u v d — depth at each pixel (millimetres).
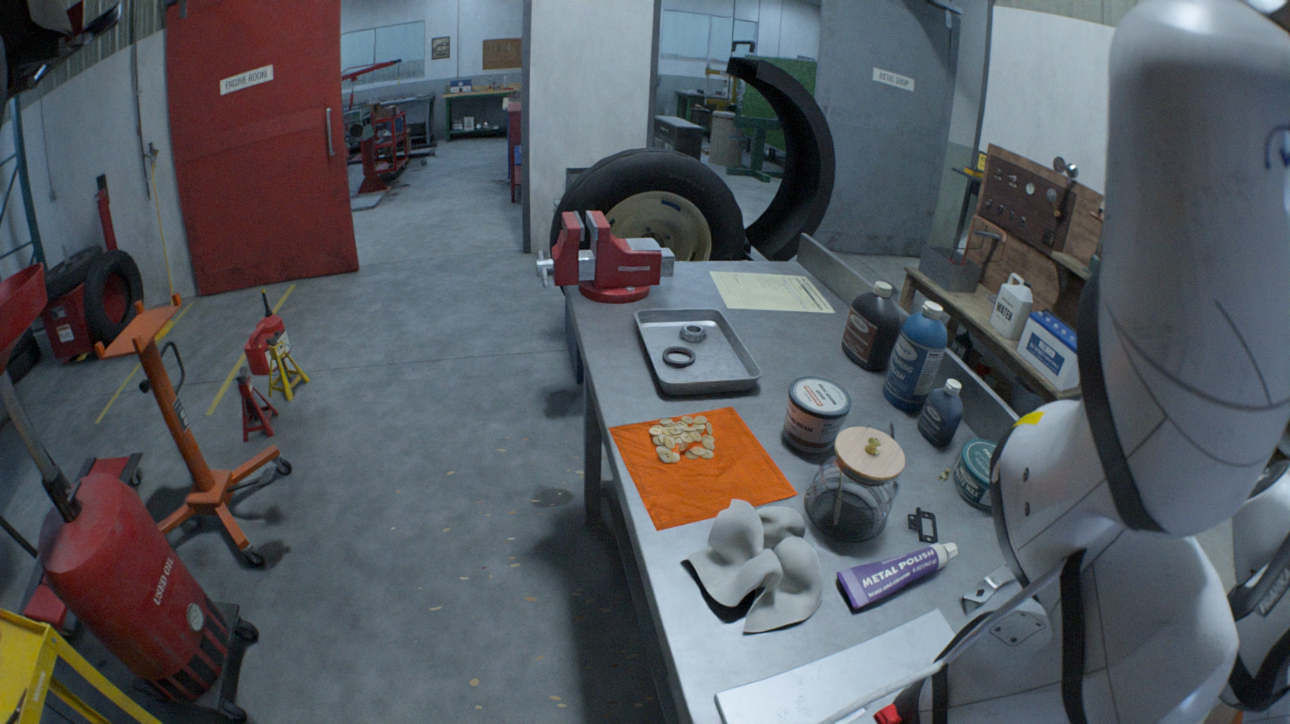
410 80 8146
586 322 1126
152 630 767
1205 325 72
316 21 2451
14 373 2093
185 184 2761
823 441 790
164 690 812
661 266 1216
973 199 2662
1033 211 1958
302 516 1702
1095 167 1653
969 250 2512
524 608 1503
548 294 3263
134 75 2124
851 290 1243
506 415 2274
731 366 1002
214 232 3055
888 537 659
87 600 604
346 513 1745
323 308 3078
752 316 1185
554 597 1545
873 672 479
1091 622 167
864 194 3971
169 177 2723
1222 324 65
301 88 2697
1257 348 55
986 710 237
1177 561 133
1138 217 89
